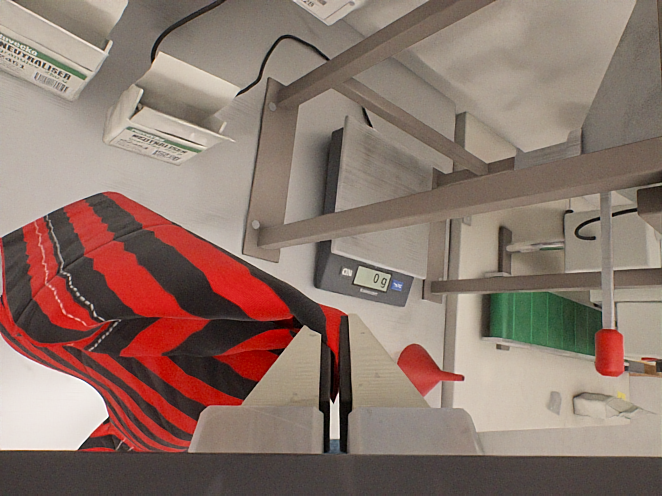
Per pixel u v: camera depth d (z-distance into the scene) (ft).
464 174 2.946
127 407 0.620
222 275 0.370
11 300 0.493
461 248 3.262
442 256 3.068
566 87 3.103
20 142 1.562
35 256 0.565
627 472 0.166
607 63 2.827
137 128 1.578
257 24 2.264
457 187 1.352
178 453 0.173
